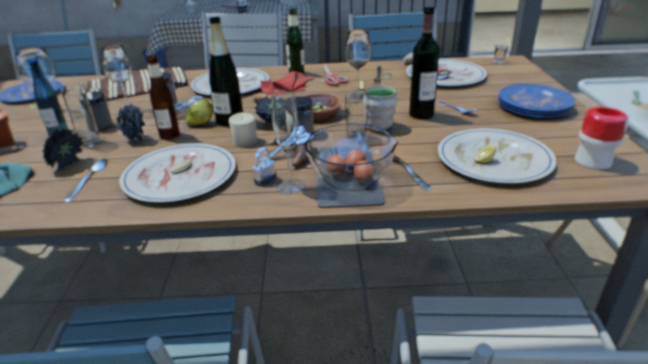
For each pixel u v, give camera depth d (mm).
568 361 572
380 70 1724
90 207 1038
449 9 3961
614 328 1220
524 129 1273
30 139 1353
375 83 1613
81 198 1071
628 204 982
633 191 1002
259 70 1728
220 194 1065
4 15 3897
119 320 1161
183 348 1077
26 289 1915
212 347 1076
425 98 1312
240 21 2261
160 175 1134
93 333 1124
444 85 1572
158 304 1197
